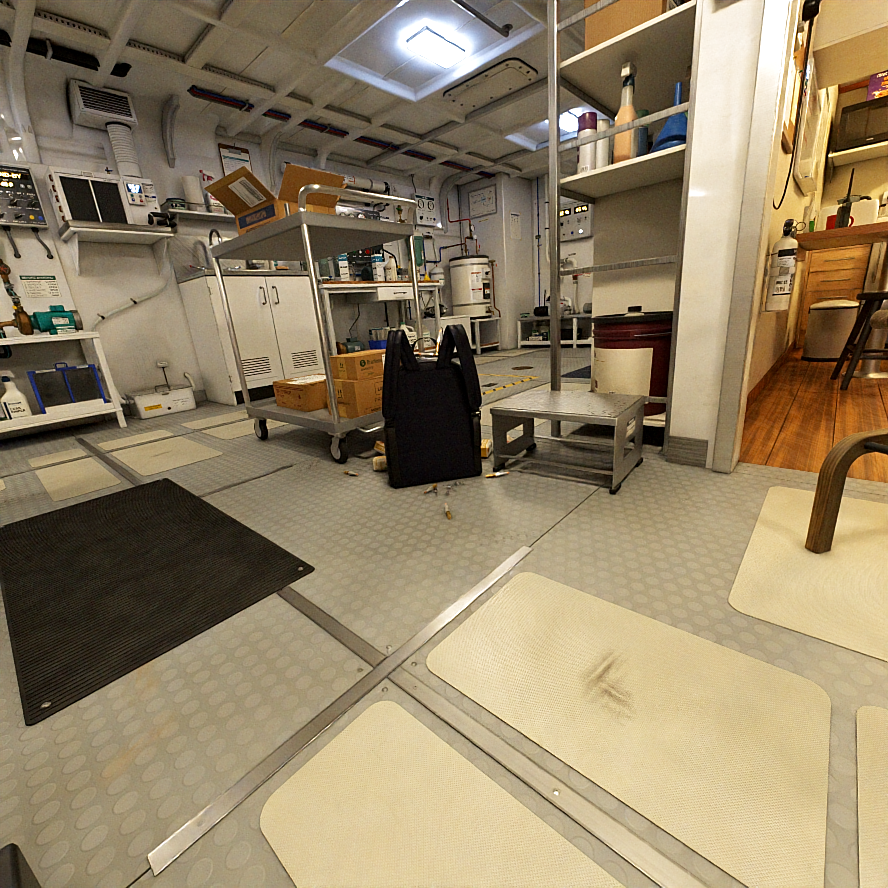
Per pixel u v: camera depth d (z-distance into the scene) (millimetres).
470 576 883
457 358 4820
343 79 2619
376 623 770
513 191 4919
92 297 2762
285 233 1435
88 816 497
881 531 917
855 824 432
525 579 856
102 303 2804
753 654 641
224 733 585
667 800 464
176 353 3159
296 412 1886
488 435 1840
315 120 3158
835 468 805
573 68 1381
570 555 927
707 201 1142
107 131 2704
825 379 2353
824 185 3546
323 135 3426
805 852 413
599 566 881
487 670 649
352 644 723
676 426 1349
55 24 1939
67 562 1064
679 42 1286
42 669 723
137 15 1914
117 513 1335
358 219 1479
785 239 1678
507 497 1231
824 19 1848
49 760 567
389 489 1357
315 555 1010
